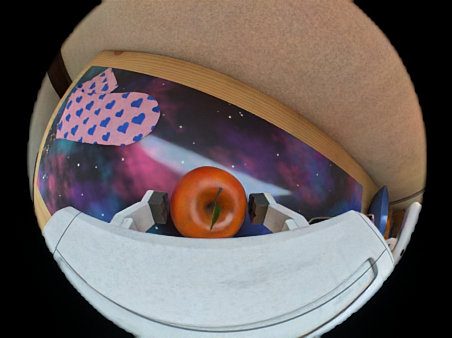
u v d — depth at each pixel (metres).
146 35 0.142
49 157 0.073
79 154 0.104
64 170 0.088
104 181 0.111
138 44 0.160
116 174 0.118
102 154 0.117
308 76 0.154
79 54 0.132
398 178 0.187
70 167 0.094
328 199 0.185
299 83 0.172
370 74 0.085
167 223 0.121
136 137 0.134
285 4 0.070
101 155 0.117
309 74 0.150
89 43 0.113
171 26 0.129
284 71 0.165
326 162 0.205
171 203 0.092
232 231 0.087
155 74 0.166
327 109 0.188
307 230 0.053
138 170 0.127
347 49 0.082
